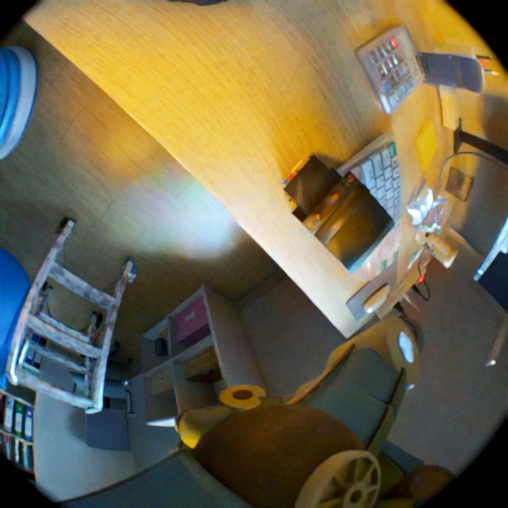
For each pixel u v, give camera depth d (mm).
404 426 366
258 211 211
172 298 1244
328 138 181
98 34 59
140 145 697
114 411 1060
